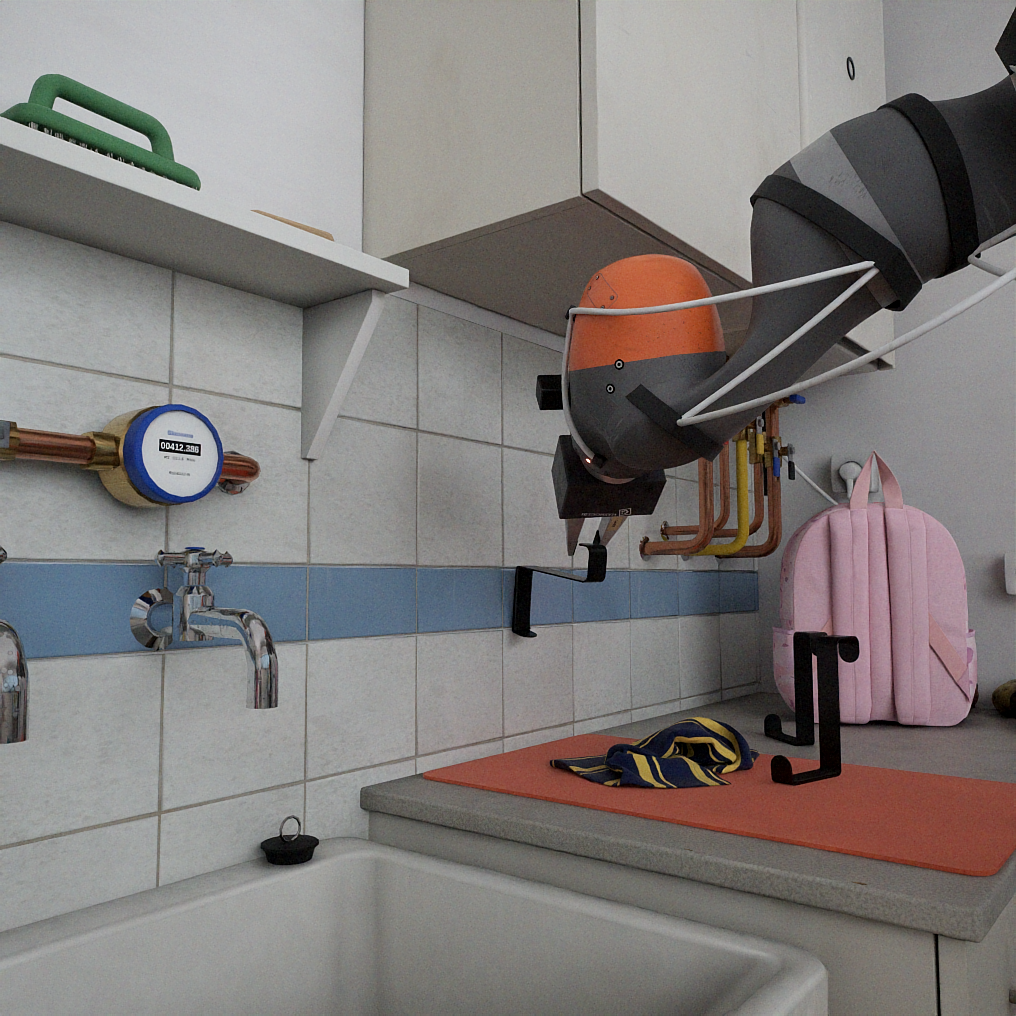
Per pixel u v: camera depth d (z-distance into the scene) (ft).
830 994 2.116
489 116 2.887
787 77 3.869
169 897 2.384
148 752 2.480
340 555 3.052
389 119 3.176
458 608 3.504
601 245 3.042
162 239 2.378
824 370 5.008
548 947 2.370
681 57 3.081
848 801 2.794
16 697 1.734
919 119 2.052
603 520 3.339
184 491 2.330
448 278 3.365
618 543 4.448
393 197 3.139
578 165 2.661
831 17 4.383
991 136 2.098
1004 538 4.903
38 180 2.027
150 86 2.610
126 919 2.239
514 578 3.787
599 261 3.194
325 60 3.141
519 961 2.423
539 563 3.930
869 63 4.851
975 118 2.124
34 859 2.232
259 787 2.753
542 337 4.068
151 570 2.515
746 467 4.787
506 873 2.715
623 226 2.880
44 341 2.318
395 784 3.111
